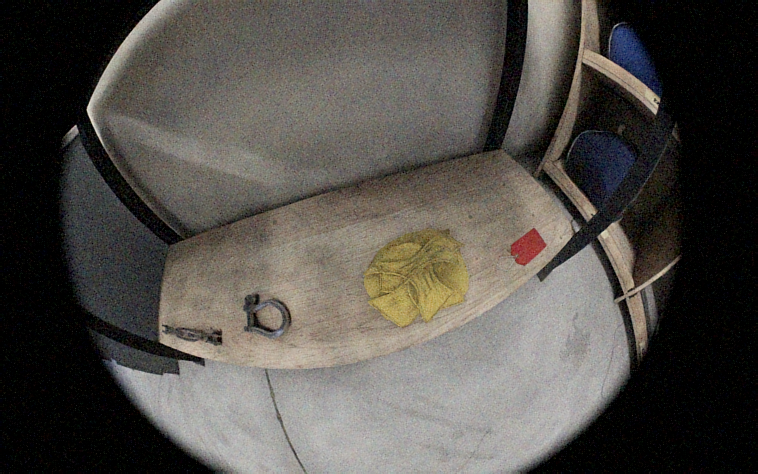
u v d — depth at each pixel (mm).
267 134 334
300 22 190
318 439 131
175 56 115
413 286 215
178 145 246
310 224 343
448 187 367
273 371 258
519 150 627
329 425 167
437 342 296
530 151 661
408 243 247
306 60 251
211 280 265
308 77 277
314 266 284
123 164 153
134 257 206
